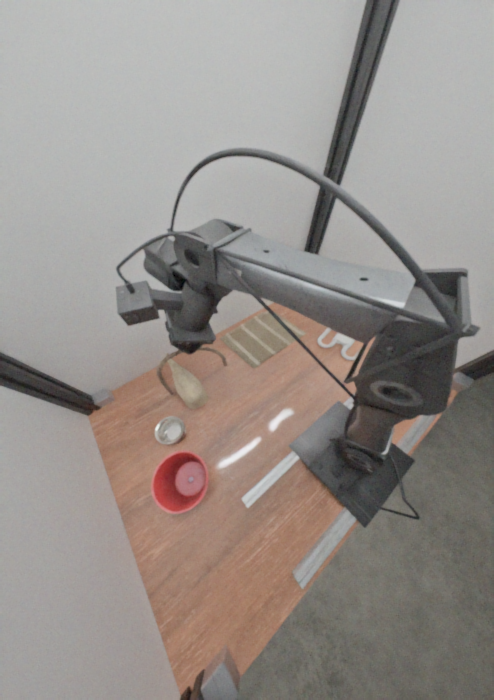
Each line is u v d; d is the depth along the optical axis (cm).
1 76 20.1
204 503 42.6
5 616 19.3
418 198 44.8
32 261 30.7
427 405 16.4
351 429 31.1
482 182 37.2
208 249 18.5
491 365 49.6
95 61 22.6
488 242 40.8
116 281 40.2
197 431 52.2
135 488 45.0
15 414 35.5
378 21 33.7
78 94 23.4
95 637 24.5
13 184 24.9
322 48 34.5
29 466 31.5
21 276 31.1
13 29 19.0
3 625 18.8
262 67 31.5
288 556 37.0
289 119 39.1
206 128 32.4
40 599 22.3
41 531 26.9
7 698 16.5
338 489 40.7
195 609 33.7
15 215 26.7
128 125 27.3
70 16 20.1
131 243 37.2
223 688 27.1
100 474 45.0
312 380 59.8
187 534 39.7
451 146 37.6
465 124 35.2
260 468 46.1
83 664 21.9
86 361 48.6
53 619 22.2
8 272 30.0
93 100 24.3
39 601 22.1
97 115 25.2
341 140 46.3
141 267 41.3
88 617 25.2
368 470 35.3
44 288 33.9
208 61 27.7
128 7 21.6
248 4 26.4
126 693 23.5
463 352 55.2
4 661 17.6
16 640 18.9
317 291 16.0
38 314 36.0
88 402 53.1
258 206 48.1
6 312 33.0
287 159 11.2
